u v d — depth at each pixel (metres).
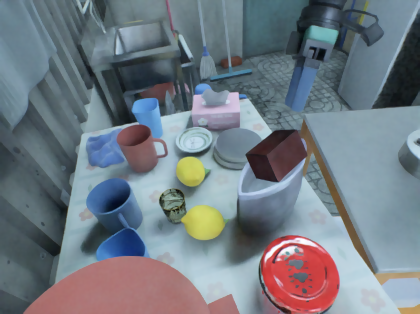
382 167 0.557
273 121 1.981
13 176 0.462
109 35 1.272
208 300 0.389
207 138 0.647
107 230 0.492
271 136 0.407
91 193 0.450
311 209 0.489
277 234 0.458
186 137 0.660
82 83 0.929
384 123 0.661
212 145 0.645
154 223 0.495
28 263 0.445
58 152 0.644
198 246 0.453
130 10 2.225
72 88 0.813
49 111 0.664
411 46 1.472
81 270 0.263
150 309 0.235
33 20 0.438
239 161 0.566
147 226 0.491
